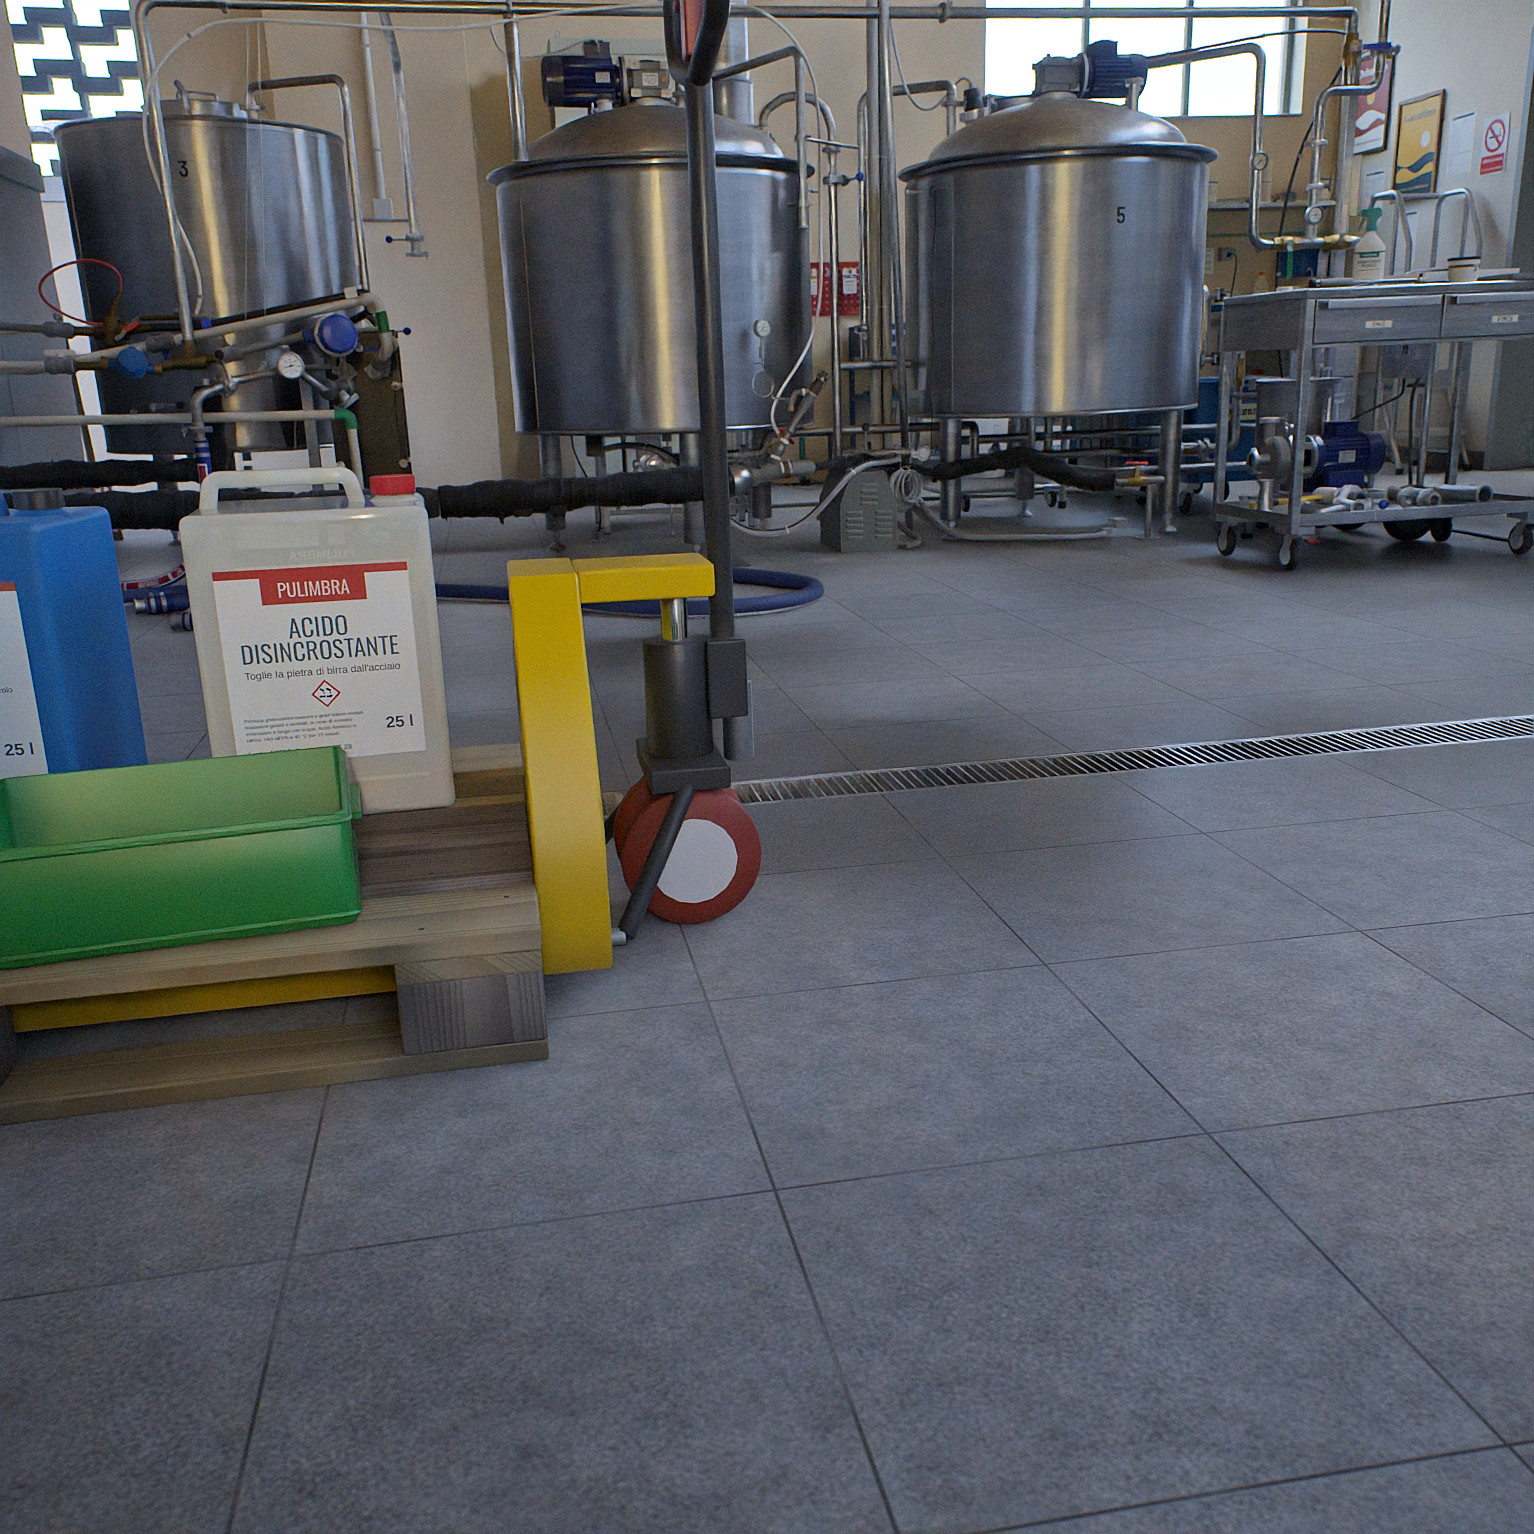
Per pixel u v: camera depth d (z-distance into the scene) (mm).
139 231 5545
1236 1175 1261
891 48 8451
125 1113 1437
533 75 8133
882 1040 1530
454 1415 1004
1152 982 1651
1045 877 1995
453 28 4937
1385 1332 1058
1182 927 1806
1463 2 7889
